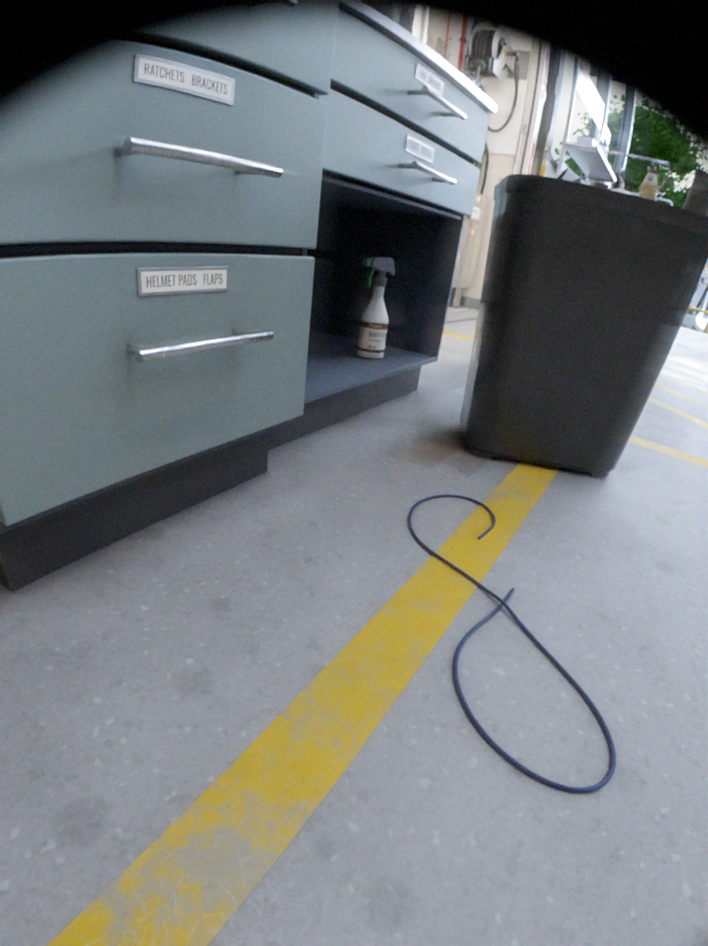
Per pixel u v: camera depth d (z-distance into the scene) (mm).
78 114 325
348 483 838
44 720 397
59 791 348
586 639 553
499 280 825
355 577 611
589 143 3161
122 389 476
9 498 421
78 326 411
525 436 949
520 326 836
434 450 1010
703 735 445
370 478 864
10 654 452
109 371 456
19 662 445
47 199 341
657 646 553
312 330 1499
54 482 453
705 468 1133
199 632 505
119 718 409
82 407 447
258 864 322
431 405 1288
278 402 695
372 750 408
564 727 444
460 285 3474
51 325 391
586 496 895
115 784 359
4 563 503
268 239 553
